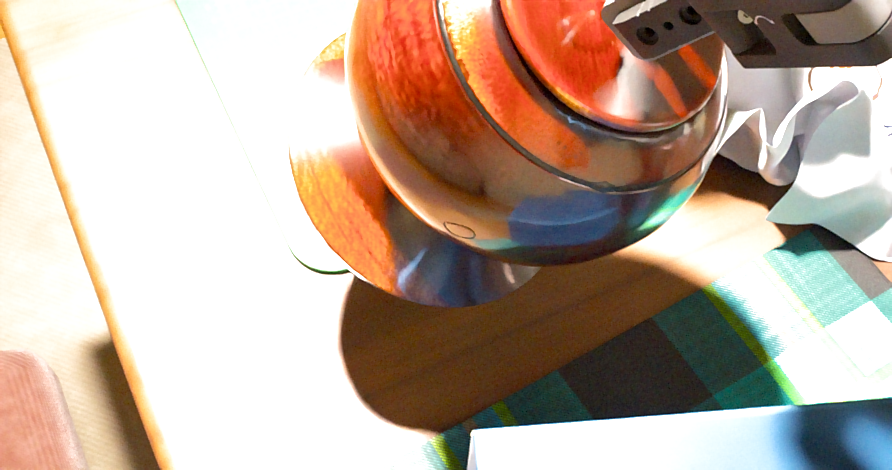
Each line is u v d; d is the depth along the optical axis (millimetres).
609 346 529
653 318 538
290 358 520
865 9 258
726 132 556
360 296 538
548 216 375
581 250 392
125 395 894
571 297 543
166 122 584
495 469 369
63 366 903
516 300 541
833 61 276
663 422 380
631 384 520
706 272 553
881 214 550
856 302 547
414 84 367
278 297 536
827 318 542
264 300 535
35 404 818
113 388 896
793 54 287
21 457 793
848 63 272
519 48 357
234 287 537
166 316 528
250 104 588
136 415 886
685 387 520
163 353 518
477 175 369
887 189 539
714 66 386
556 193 370
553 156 365
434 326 532
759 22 287
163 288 535
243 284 538
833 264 557
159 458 497
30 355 844
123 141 577
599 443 375
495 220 378
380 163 393
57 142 575
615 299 543
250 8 621
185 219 555
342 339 526
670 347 530
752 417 382
